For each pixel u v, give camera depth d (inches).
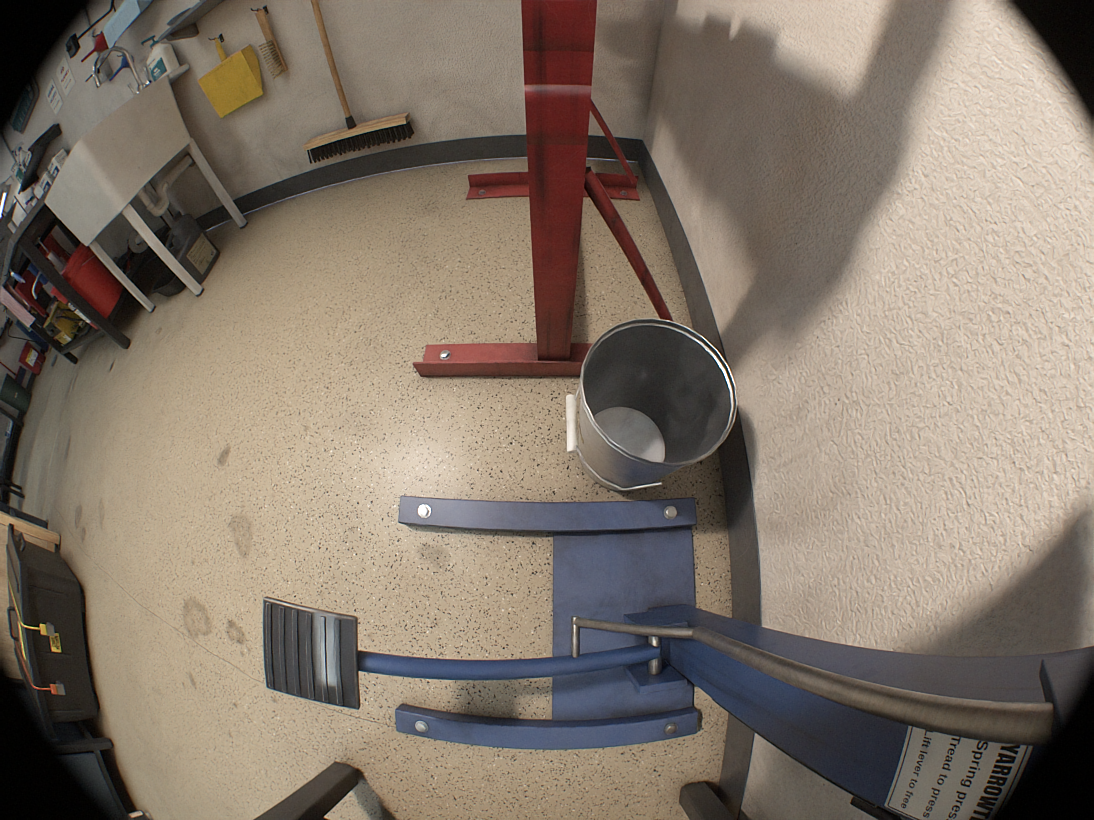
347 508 22.88
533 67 8.17
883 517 8.96
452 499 22.16
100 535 17.34
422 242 35.08
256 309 31.95
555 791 13.79
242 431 25.28
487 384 27.35
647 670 13.94
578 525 21.49
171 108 15.58
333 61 23.91
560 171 12.29
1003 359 3.93
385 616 19.62
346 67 26.30
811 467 14.13
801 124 11.15
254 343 29.72
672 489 23.76
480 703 17.19
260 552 20.71
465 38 26.08
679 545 21.73
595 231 35.52
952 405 6.13
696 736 15.47
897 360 8.74
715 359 17.02
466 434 25.56
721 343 24.50
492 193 38.74
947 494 6.01
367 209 39.03
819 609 11.49
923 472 7.26
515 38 26.68
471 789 13.64
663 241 35.10
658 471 15.95
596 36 26.30
